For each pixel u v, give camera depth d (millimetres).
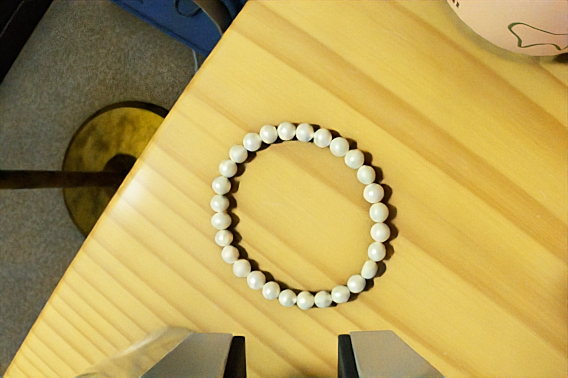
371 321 229
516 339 218
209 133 240
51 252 1091
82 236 1078
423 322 225
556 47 181
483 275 221
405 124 225
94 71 1069
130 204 246
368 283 229
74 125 1078
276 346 236
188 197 242
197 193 241
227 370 90
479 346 221
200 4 679
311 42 232
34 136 1094
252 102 236
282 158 234
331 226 231
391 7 226
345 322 231
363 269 223
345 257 230
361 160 223
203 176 240
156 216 244
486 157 220
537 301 217
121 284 248
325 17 230
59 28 1082
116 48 1060
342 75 230
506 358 219
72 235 1082
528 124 217
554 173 215
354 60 229
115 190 1005
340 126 230
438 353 224
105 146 1036
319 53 231
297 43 233
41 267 1096
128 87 1056
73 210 1056
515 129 218
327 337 232
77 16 1075
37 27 1092
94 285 250
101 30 1066
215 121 239
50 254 1091
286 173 234
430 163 224
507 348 219
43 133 1090
